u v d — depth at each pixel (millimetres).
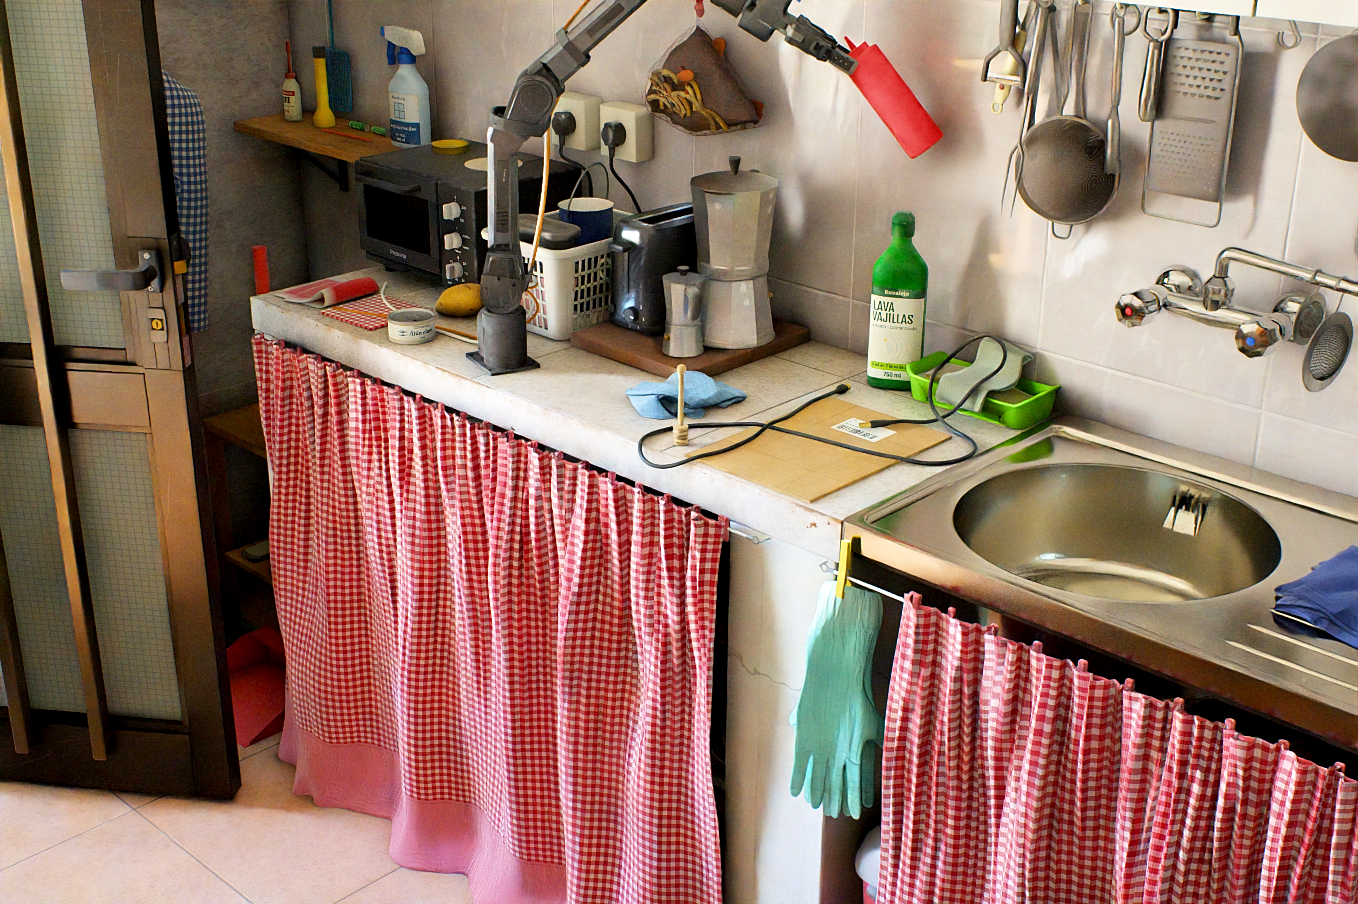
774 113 2537
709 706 2183
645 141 2721
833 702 2049
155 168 2475
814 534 2027
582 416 2301
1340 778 1573
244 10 3285
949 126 2322
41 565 2799
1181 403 2188
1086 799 1802
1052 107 2201
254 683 3280
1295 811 1618
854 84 2417
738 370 2476
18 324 2632
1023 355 2312
